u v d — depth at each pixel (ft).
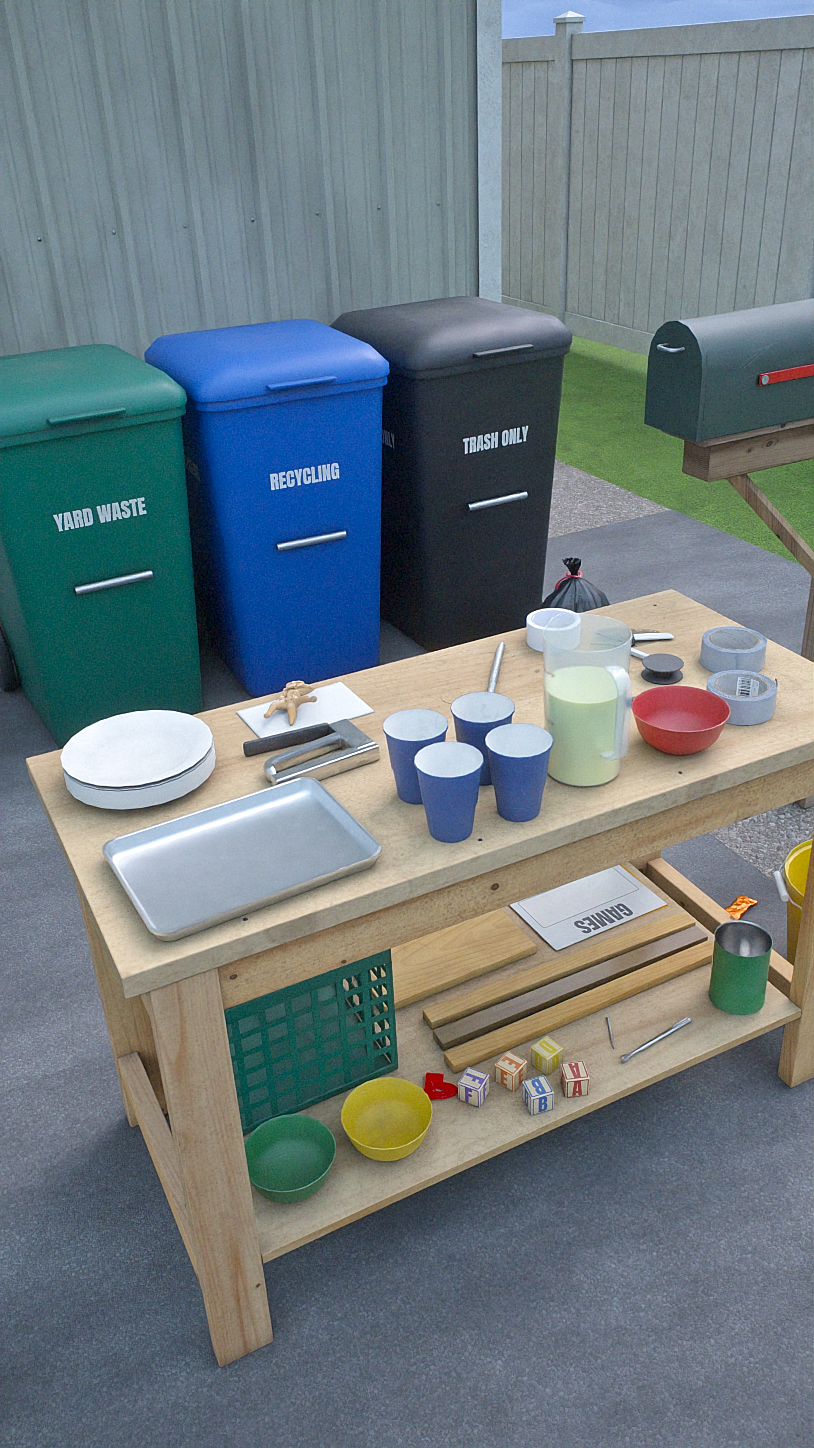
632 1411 5.724
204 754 5.789
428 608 12.765
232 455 10.845
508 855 5.367
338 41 12.207
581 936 7.737
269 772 5.844
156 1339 6.142
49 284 11.930
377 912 5.230
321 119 12.403
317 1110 6.564
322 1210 5.996
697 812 5.947
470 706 5.819
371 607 12.303
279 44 11.979
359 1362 5.985
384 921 5.273
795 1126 7.158
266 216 12.556
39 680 11.147
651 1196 6.762
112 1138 7.292
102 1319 6.254
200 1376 5.962
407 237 13.422
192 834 5.511
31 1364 6.063
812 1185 6.790
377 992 6.732
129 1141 7.266
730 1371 5.875
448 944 7.648
